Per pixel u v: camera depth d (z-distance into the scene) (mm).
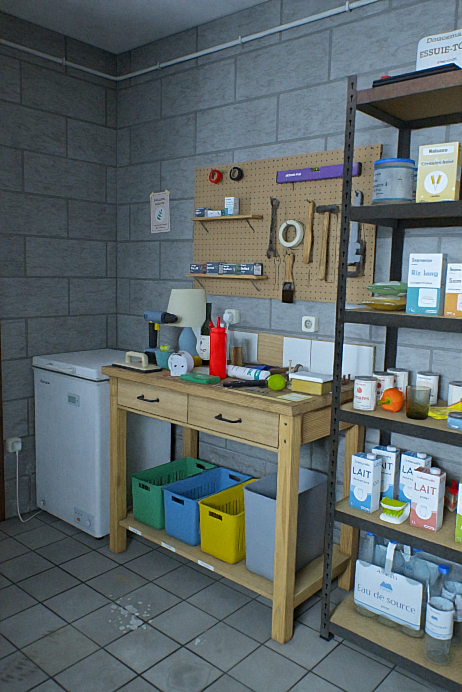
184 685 1842
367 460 1979
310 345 2501
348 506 2042
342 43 2311
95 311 3287
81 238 3169
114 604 2272
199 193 2851
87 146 3135
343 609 2141
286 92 2505
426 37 1938
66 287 3128
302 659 1980
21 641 2037
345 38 2300
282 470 1991
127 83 3177
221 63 2728
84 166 3135
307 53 2420
